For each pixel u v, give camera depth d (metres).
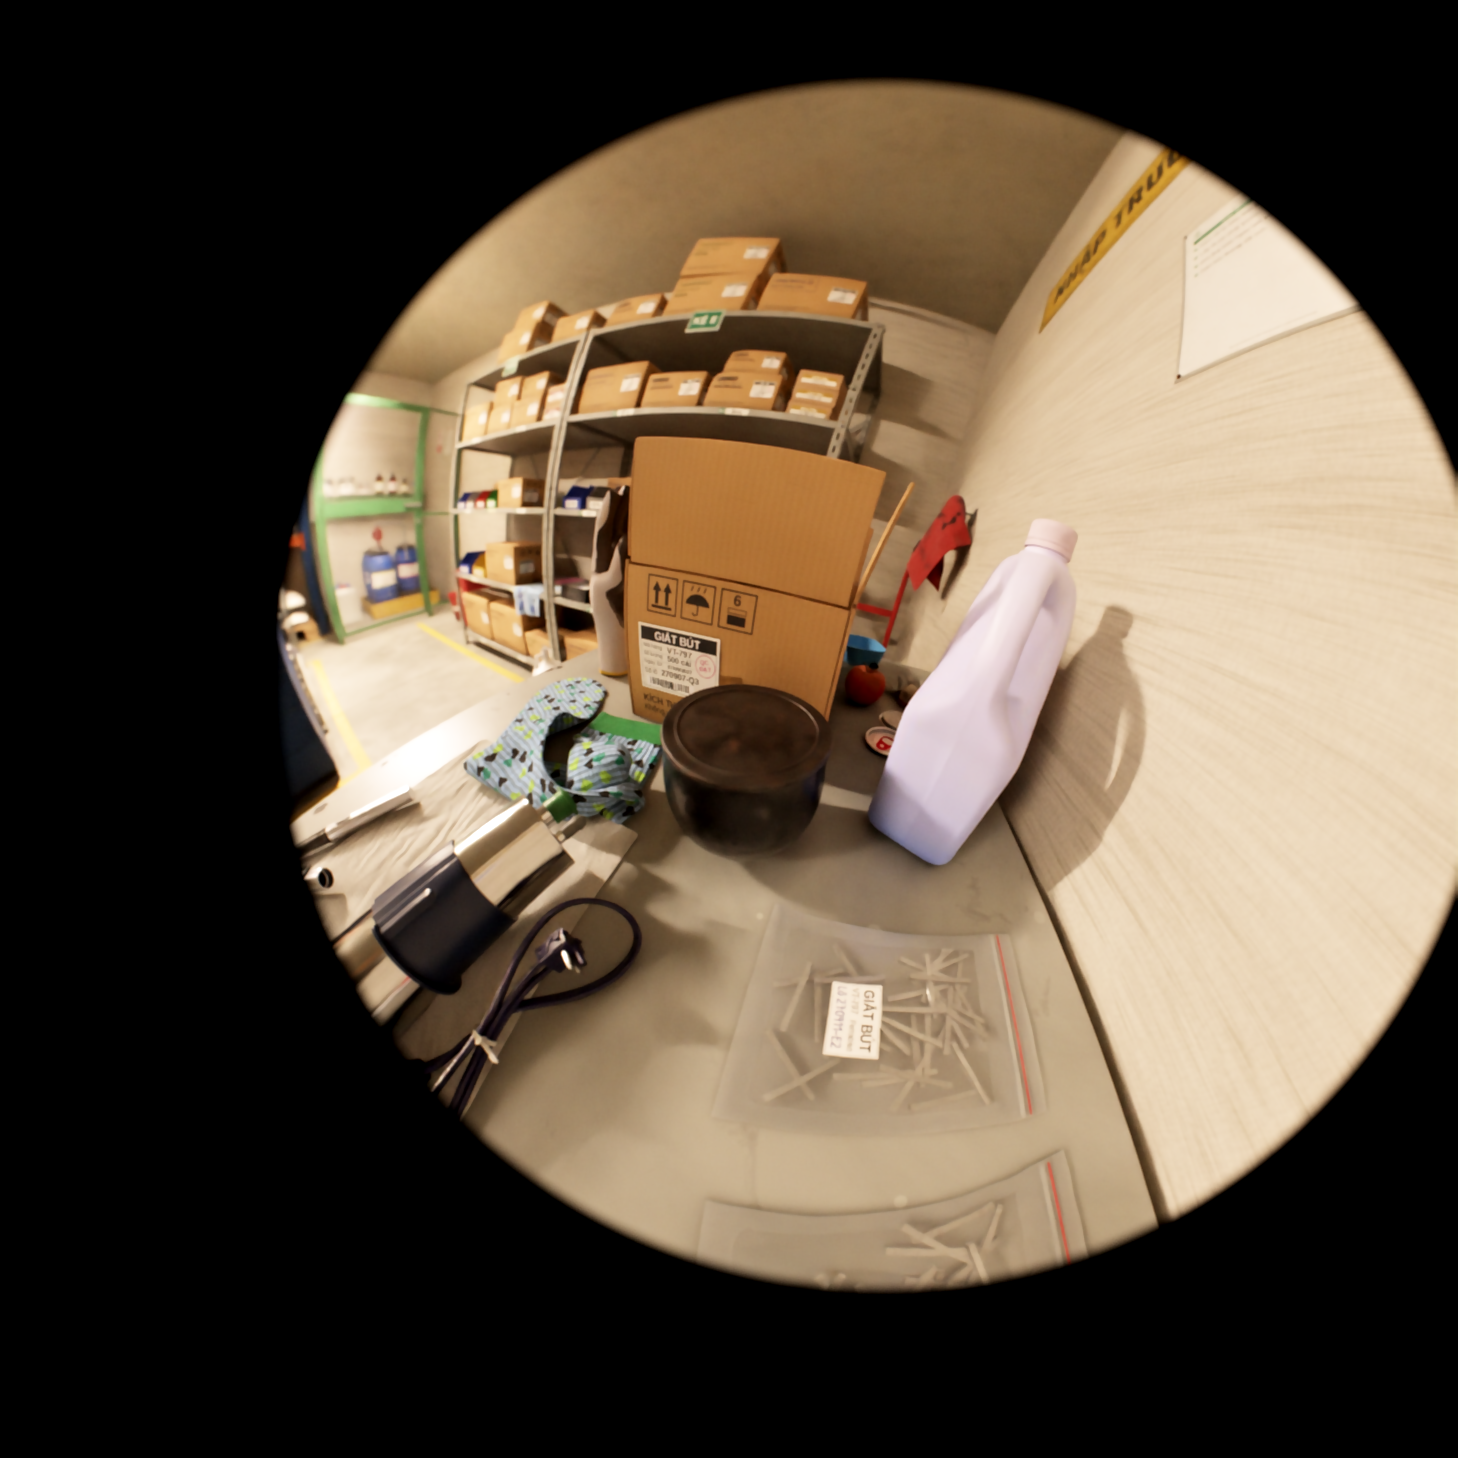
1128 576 0.209
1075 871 0.190
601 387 0.544
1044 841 0.240
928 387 1.028
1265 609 0.087
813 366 0.864
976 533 0.684
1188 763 0.129
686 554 0.186
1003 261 0.412
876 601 1.510
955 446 1.170
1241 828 0.081
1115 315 0.161
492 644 0.940
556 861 0.077
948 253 0.437
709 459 0.150
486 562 0.746
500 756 0.107
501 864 0.052
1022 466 0.468
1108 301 0.162
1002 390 0.658
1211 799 0.106
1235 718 0.103
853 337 0.651
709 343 0.659
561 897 0.082
